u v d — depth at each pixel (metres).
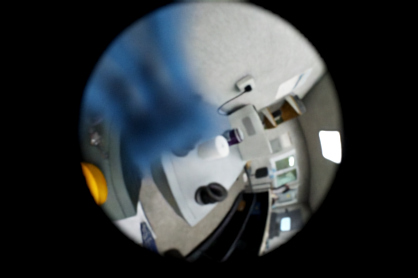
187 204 0.124
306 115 0.898
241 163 0.440
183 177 0.156
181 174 0.157
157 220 0.335
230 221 0.842
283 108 0.867
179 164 0.165
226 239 0.498
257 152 0.404
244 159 0.457
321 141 0.477
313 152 0.788
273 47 0.110
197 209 0.131
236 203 1.231
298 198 0.875
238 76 0.265
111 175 0.059
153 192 0.515
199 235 0.449
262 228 0.473
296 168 1.319
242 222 0.864
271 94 0.482
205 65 0.189
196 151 0.224
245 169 1.448
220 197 0.121
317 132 0.597
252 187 2.280
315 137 0.687
